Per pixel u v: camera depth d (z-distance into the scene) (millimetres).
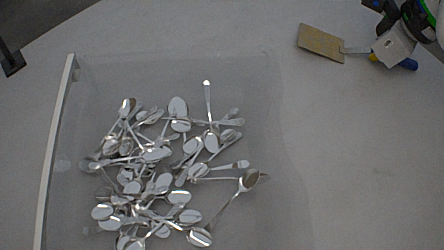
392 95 696
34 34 1820
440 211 560
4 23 1894
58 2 1962
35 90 708
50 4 1957
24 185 593
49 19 1881
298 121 664
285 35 781
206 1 844
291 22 804
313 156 625
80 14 832
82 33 795
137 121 634
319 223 561
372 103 685
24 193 585
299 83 710
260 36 779
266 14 818
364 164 615
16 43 1790
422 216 558
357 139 642
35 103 690
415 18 569
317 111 675
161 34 785
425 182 592
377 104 684
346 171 609
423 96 695
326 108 679
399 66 738
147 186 575
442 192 579
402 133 648
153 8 833
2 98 699
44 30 1832
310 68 731
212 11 824
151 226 538
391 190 587
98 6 845
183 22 804
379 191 587
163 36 781
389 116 669
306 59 744
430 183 590
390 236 543
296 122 662
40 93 704
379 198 580
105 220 535
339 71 728
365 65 738
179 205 561
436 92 702
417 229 546
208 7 831
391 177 600
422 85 711
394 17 634
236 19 808
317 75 721
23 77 729
